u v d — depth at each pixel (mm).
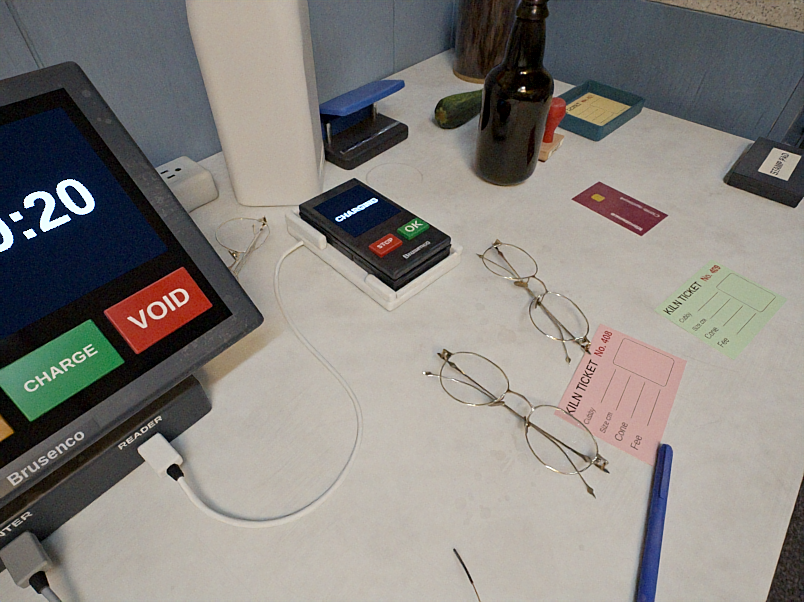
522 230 510
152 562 288
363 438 345
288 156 488
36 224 271
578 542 299
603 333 414
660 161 609
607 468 332
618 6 694
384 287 415
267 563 289
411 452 338
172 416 327
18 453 248
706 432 352
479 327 417
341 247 452
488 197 551
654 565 284
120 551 292
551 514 310
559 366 390
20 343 257
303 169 500
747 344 408
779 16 590
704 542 300
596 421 356
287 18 405
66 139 287
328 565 288
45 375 257
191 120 568
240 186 510
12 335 256
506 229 511
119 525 302
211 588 279
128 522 304
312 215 463
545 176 582
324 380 378
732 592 282
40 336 262
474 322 421
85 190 287
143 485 320
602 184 570
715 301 441
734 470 332
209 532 300
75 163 287
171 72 525
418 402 366
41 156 279
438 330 414
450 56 839
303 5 439
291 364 388
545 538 300
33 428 253
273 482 322
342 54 691
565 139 645
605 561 292
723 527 307
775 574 972
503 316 426
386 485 322
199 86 556
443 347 402
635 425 354
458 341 406
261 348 399
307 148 487
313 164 504
